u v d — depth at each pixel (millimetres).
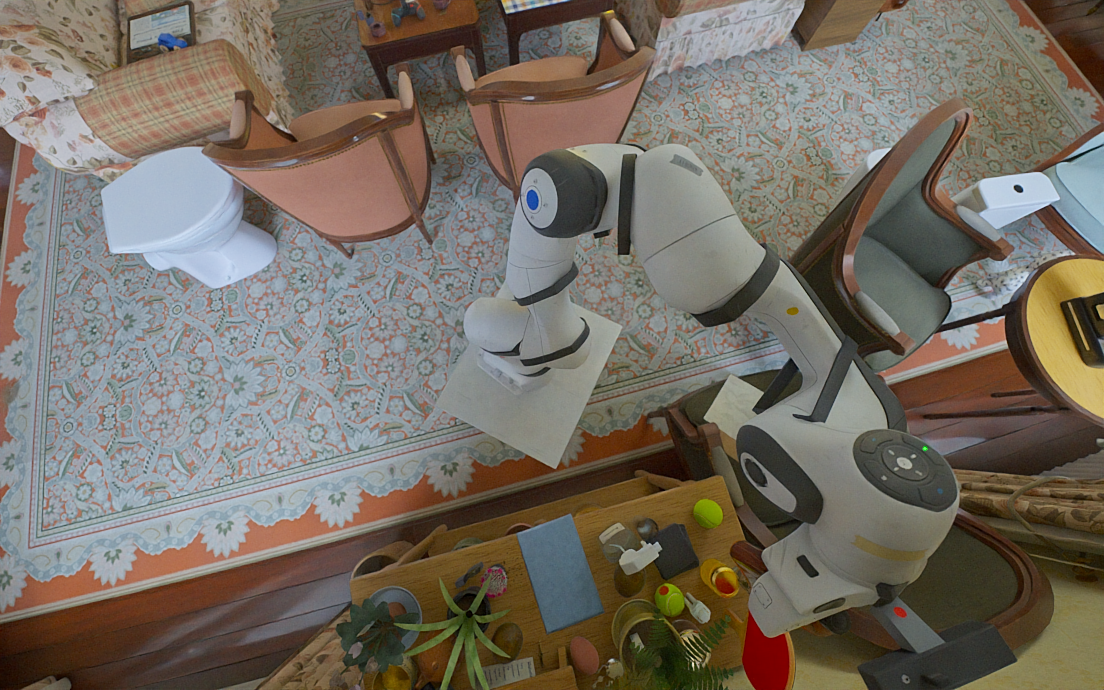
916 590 863
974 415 1547
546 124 1297
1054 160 1661
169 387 1836
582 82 1154
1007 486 1060
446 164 2156
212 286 1945
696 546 954
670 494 988
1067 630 724
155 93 1531
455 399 1057
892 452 311
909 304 1450
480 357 1080
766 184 2101
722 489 989
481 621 786
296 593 1602
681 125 2210
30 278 1999
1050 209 1685
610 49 1602
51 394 1831
